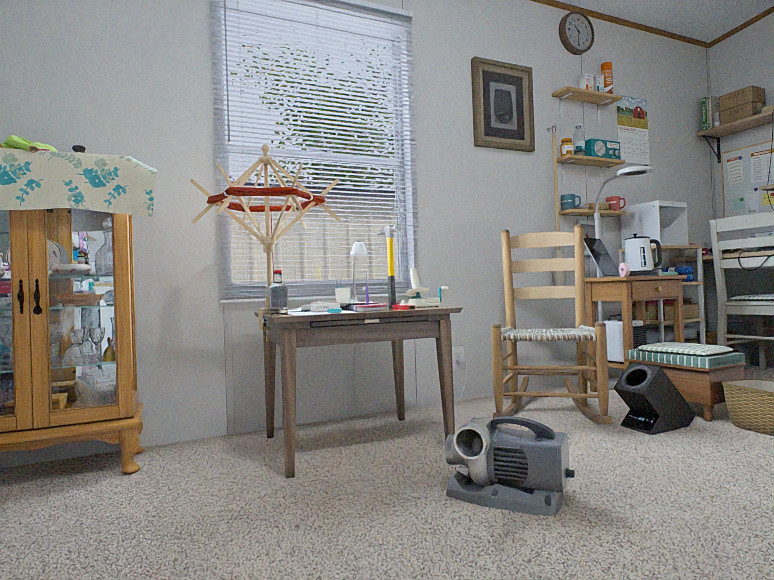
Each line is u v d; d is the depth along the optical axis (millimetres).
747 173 3411
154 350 2059
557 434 1406
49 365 1651
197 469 1740
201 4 2168
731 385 2001
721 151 3575
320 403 2350
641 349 2351
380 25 2544
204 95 2165
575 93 2958
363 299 2454
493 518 1303
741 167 3444
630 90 3281
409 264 2620
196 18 2158
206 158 2162
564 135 3030
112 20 2023
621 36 3257
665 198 3400
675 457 1704
